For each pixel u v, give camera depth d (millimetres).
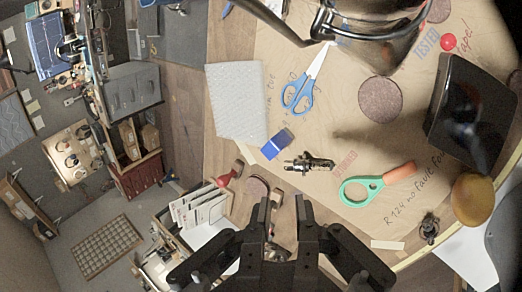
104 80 1598
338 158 282
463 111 77
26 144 1584
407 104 160
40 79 1246
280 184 412
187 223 554
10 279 923
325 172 314
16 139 1417
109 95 1633
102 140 2051
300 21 211
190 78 1686
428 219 169
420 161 172
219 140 486
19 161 1579
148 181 2982
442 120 104
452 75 74
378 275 63
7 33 841
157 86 2000
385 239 261
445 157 135
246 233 126
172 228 2528
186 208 546
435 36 85
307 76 251
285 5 205
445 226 152
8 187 1401
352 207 299
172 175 3015
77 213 2623
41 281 1443
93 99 1654
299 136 320
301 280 74
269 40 263
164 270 2177
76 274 1948
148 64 1921
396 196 222
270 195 452
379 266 67
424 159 165
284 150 360
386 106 178
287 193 409
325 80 237
